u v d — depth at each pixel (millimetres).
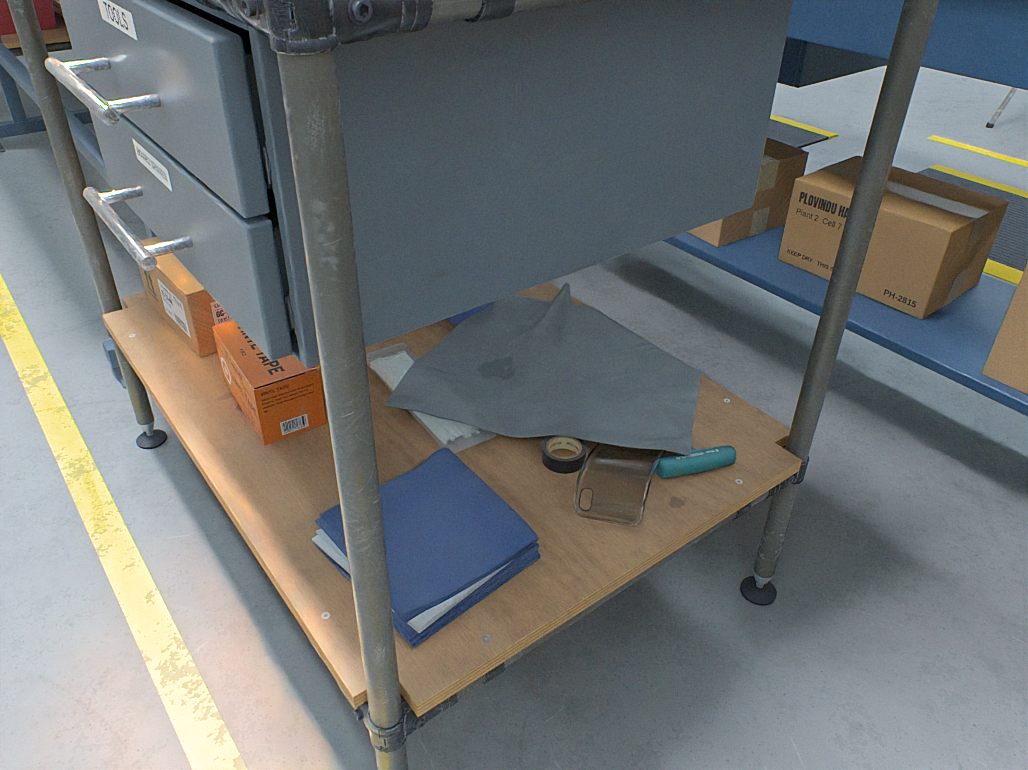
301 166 415
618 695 1000
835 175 1483
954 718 979
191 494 1289
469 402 1026
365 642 630
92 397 1501
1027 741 955
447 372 1096
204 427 1002
